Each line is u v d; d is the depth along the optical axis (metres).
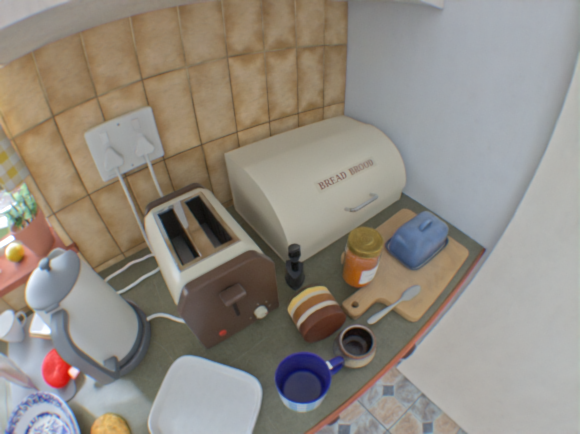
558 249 0.390
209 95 0.558
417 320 0.488
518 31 0.315
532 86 0.350
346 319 0.506
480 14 0.359
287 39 0.583
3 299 0.421
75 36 0.307
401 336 0.466
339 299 0.541
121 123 0.439
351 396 0.391
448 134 0.585
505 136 0.456
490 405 0.687
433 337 0.866
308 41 0.619
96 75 0.377
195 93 0.535
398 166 0.698
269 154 0.622
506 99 0.415
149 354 0.447
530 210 0.430
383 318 0.500
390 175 0.683
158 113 0.508
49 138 0.374
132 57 0.404
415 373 1.054
